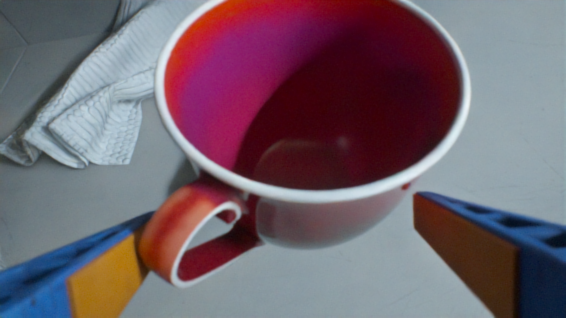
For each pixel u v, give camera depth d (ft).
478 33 2.072
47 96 2.434
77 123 1.819
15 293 0.194
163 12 2.300
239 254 0.406
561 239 0.226
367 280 1.432
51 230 1.825
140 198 1.840
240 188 0.289
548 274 0.187
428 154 0.300
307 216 0.319
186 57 0.400
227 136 0.515
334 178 0.541
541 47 1.935
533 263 0.199
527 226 0.251
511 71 1.881
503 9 2.145
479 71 1.918
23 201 1.961
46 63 2.652
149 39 2.324
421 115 0.415
